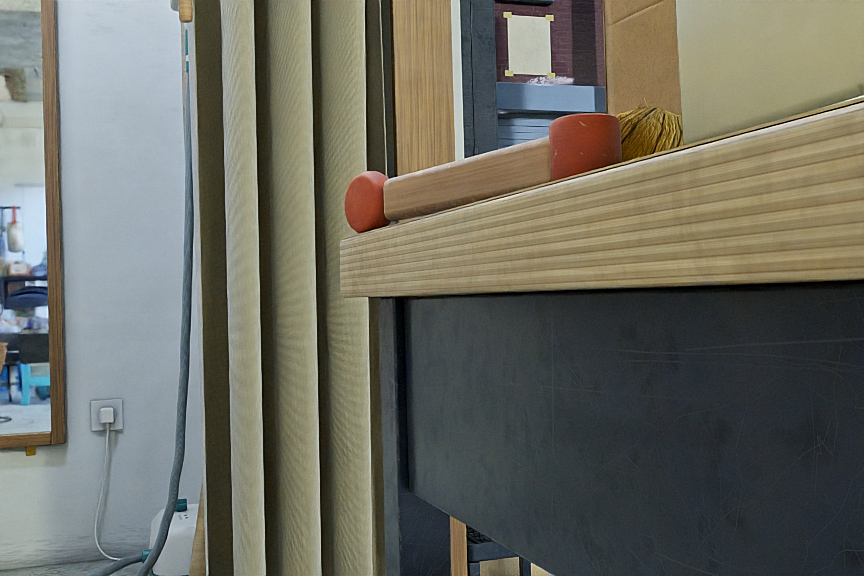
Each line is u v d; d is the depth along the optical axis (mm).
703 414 297
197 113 1768
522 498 424
